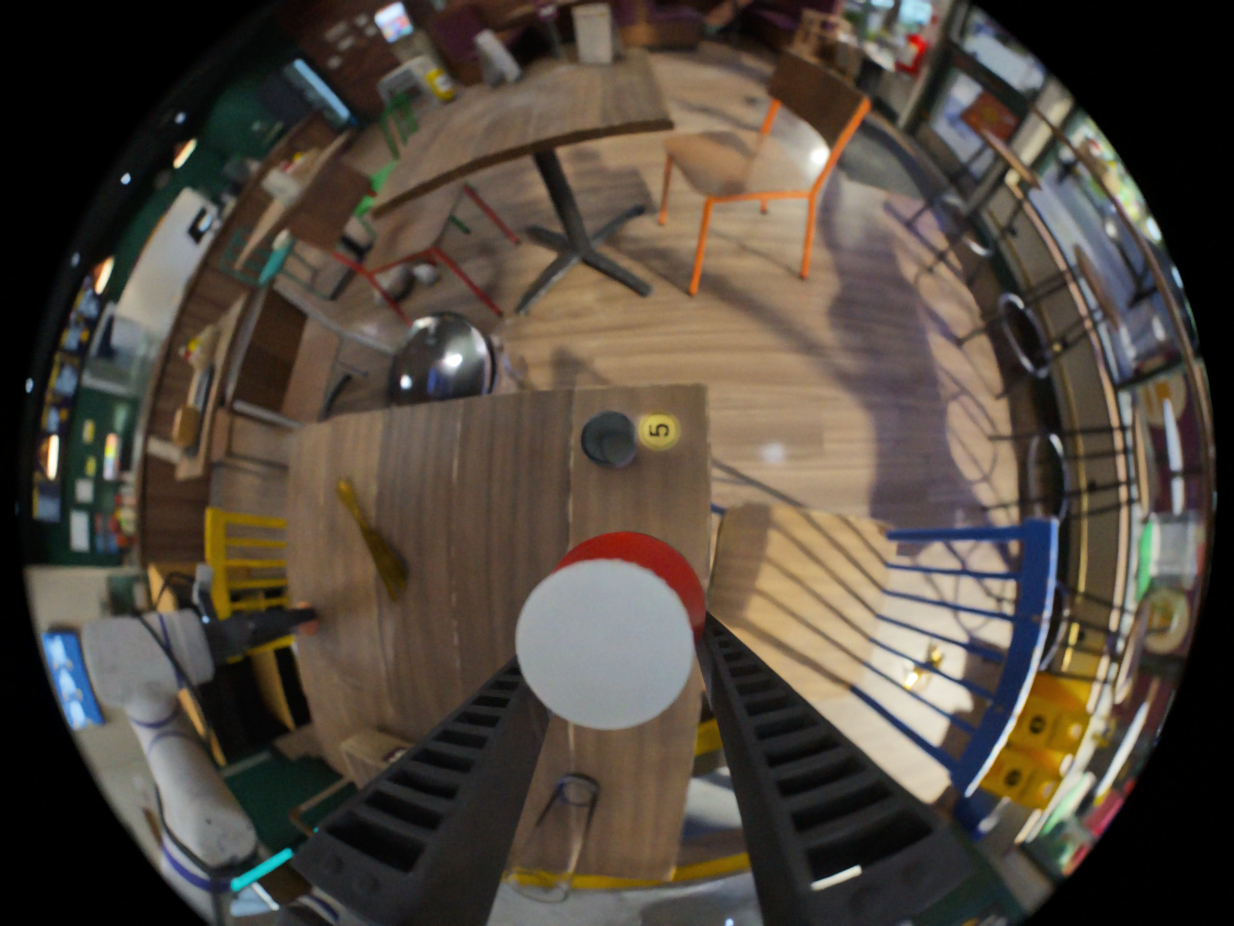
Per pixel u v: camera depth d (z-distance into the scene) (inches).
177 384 44.61
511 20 46.62
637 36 47.98
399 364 32.86
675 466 12.94
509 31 51.38
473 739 2.60
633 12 36.64
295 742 52.18
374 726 14.36
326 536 15.87
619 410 13.50
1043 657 23.87
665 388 13.28
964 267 35.54
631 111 15.69
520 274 49.18
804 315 41.04
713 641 4.08
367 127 85.88
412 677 14.09
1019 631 8.39
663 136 48.59
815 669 21.37
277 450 58.20
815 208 41.93
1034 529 8.53
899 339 38.10
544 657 2.71
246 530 59.78
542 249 49.09
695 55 52.78
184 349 21.52
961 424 35.16
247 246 30.98
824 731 2.06
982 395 34.38
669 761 11.75
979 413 34.42
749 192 25.84
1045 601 7.01
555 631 2.75
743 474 40.80
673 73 52.09
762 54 49.24
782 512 23.10
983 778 20.83
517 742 2.85
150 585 27.48
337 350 33.09
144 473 34.01
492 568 13.80
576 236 41.21
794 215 42.48
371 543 14.50
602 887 12.59
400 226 33.89
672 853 10.94
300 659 15.92
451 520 14.33
